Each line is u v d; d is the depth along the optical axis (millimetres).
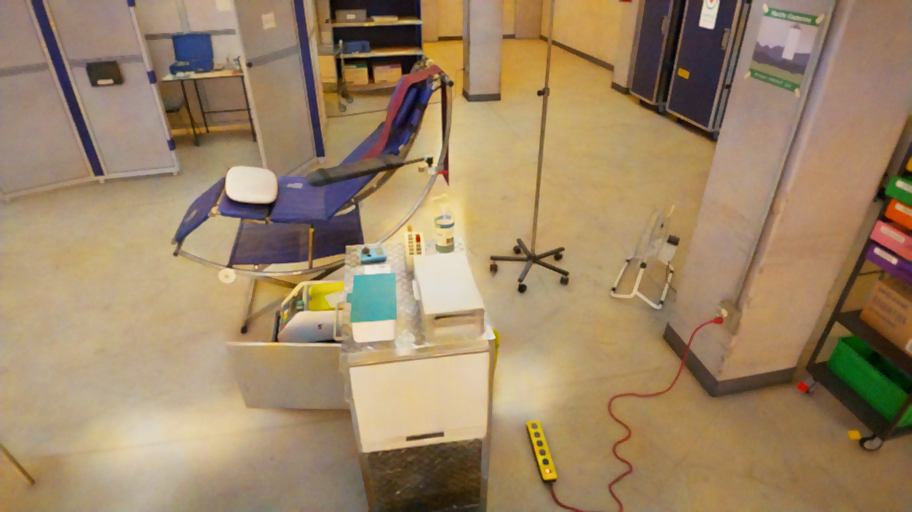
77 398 2348
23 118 4085
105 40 4046
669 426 2213
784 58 1729
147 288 3142
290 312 2280
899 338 1954
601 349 2650
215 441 2151
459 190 4392
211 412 2289
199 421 2243
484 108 6647
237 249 2790
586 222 3875
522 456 2091
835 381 2222
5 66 3864
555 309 2947
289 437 2174
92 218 3992
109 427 2204
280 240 2919
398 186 4473
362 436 1390
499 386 2431
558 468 2040
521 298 3041
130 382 2445
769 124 1841
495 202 4183
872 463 2015
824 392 2363
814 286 2096
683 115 5793
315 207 2691
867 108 1669
